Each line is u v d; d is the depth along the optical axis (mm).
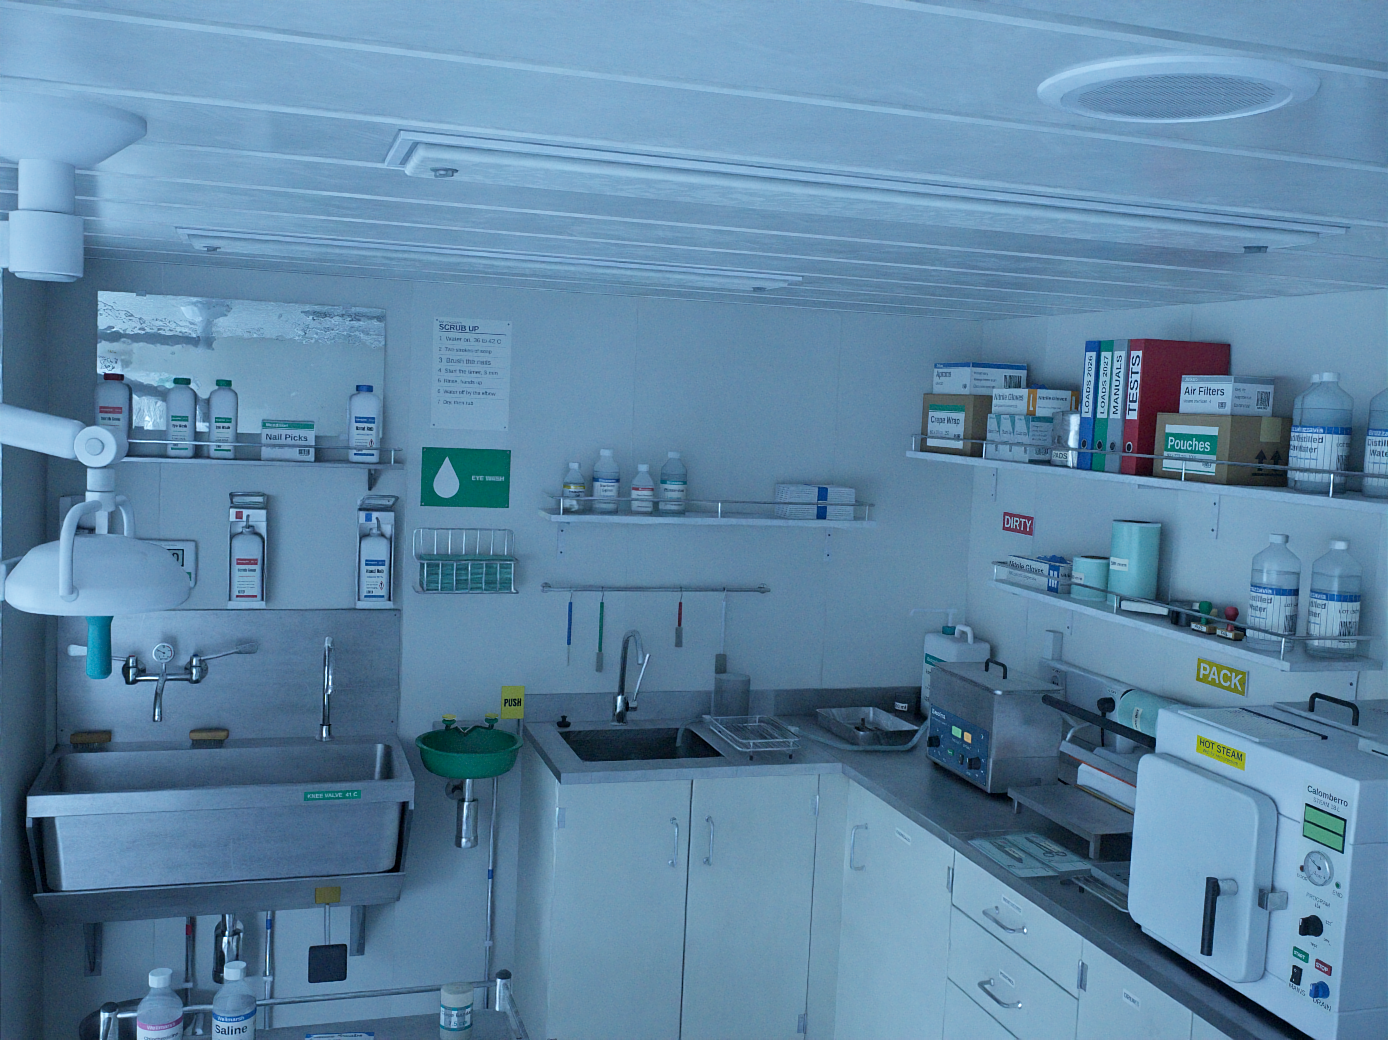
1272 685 2907
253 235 2596
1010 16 961
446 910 3782
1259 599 2681
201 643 3507
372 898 3459
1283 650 2579
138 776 3393
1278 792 2097
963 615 4182
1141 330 3365
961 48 1036
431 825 3747
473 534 3705
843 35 1016
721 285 3007
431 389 3630
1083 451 3147
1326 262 2259
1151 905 2317
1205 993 2202
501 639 3756
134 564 1798
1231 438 2714
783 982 3579
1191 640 2823
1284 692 2872
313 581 3589
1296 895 2056
